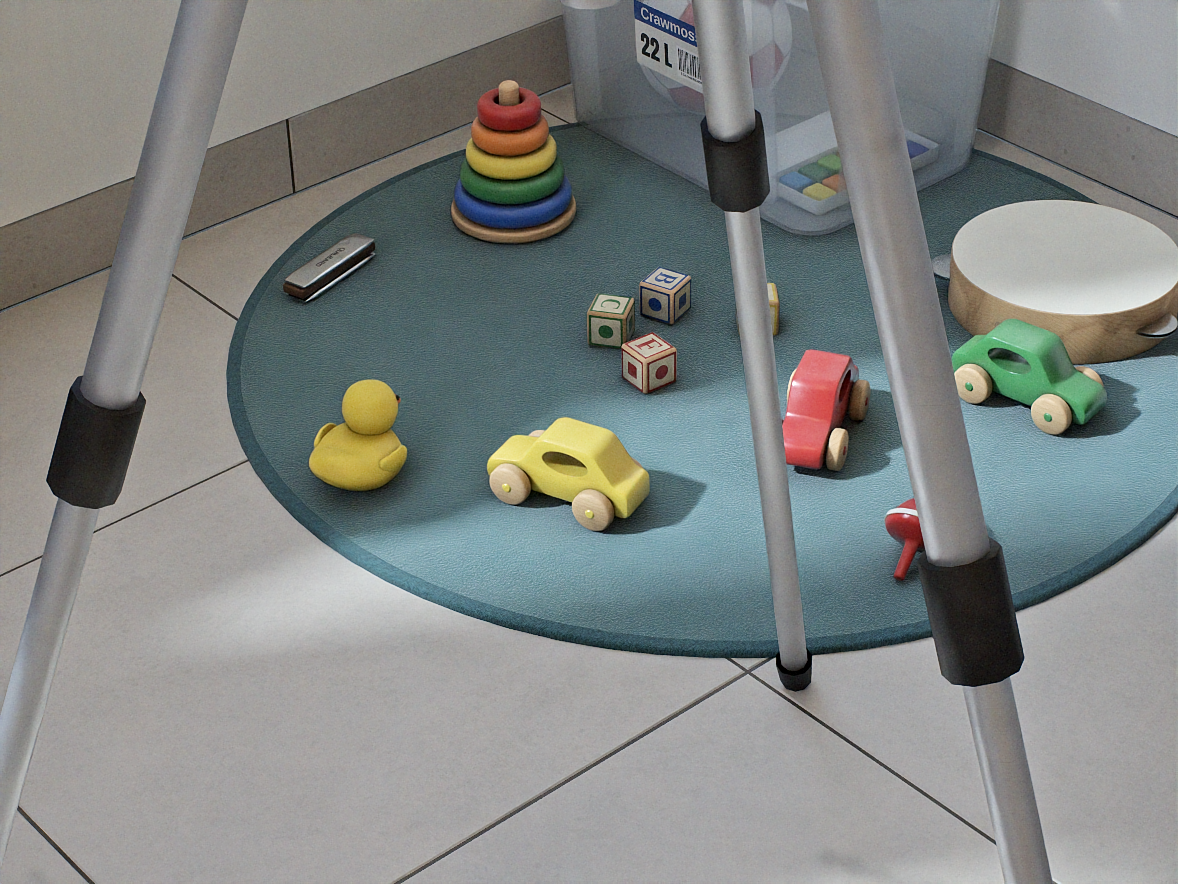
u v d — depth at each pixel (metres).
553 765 1.604
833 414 1.860
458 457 1.892
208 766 1.609
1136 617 1.722
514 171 2.138
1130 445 1.890
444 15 2.293
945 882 1.508
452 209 2.198
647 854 1.533
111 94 2.077
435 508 1.836
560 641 1.711
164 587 1.770
